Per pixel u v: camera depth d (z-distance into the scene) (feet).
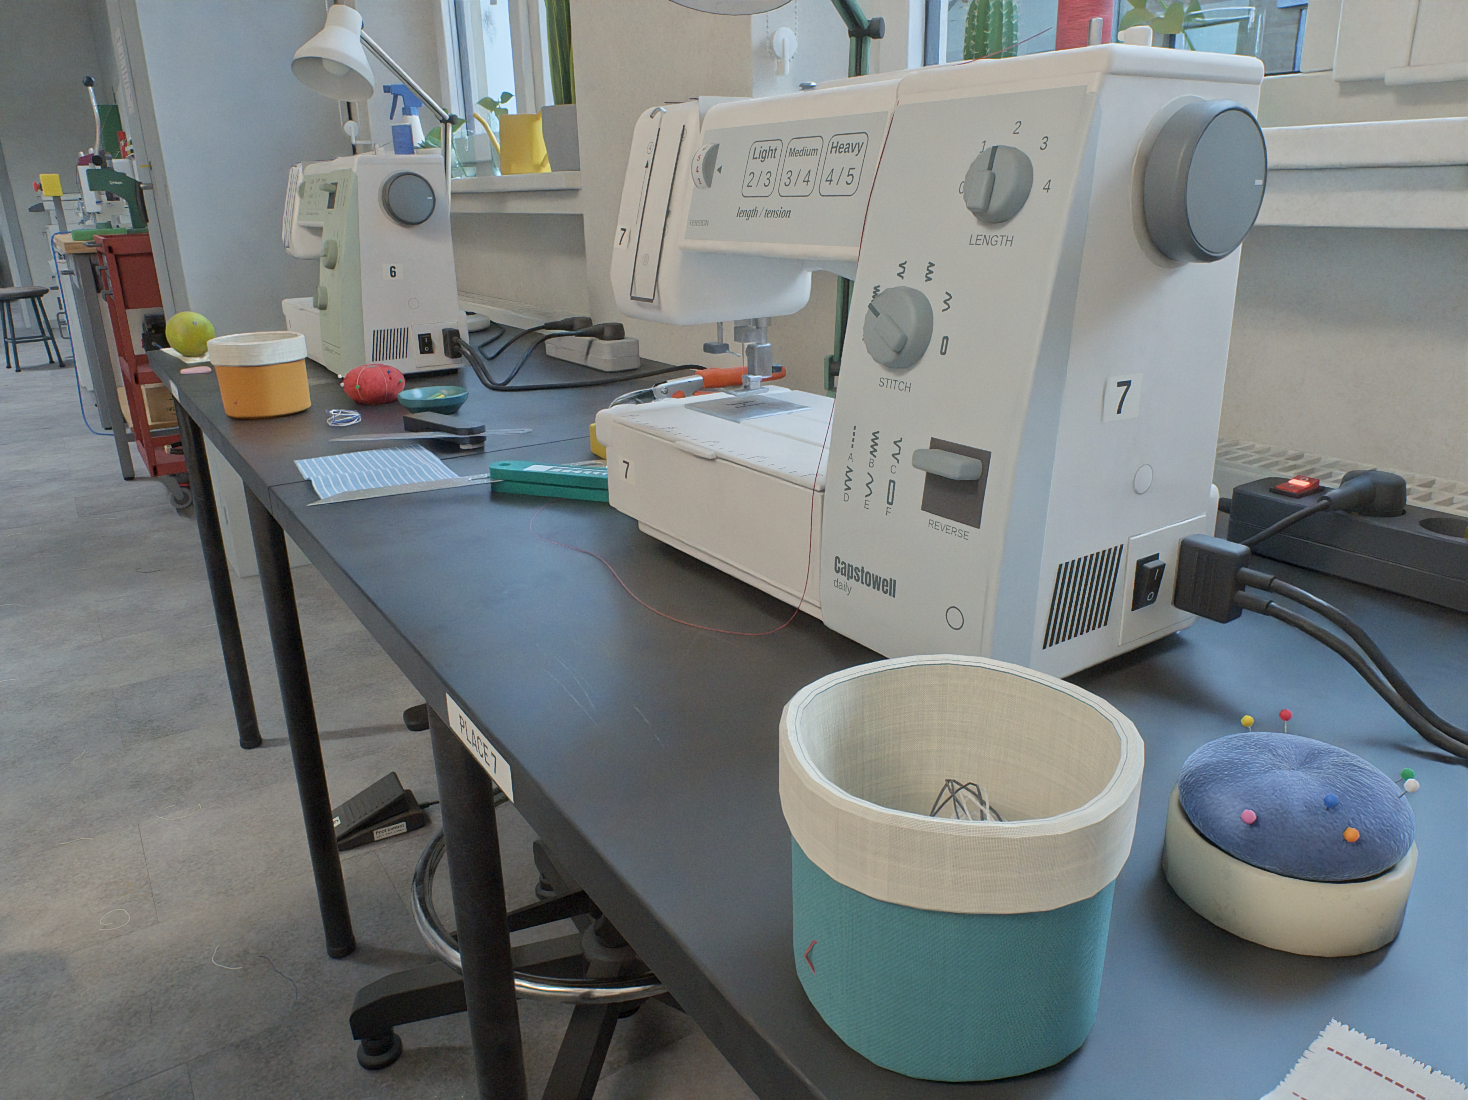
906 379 1.591
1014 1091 0.924
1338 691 1.631
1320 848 1.041
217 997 4.398
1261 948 1.089
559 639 1.888
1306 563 2.128
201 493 5.875
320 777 4.353
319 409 4.003
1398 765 1.422
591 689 1.695
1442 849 1.241
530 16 7.145
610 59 5.046
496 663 1.797
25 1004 4.374
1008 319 1.432
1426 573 1.937
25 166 27.643
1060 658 1.605
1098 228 1.405
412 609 2.040
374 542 2.442
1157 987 1.040
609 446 2.407
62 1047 4.146
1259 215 2.554
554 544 2.400
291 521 2.712
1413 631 1.839
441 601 2.077
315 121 8.701
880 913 0.881
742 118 1.977
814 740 1.062
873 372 1.650
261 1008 4.334
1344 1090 0.911
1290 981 1.043
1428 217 2.245
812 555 1.830
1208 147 1.385
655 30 4.663
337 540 2.462
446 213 4.497
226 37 8.197
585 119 5.378
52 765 6.254
